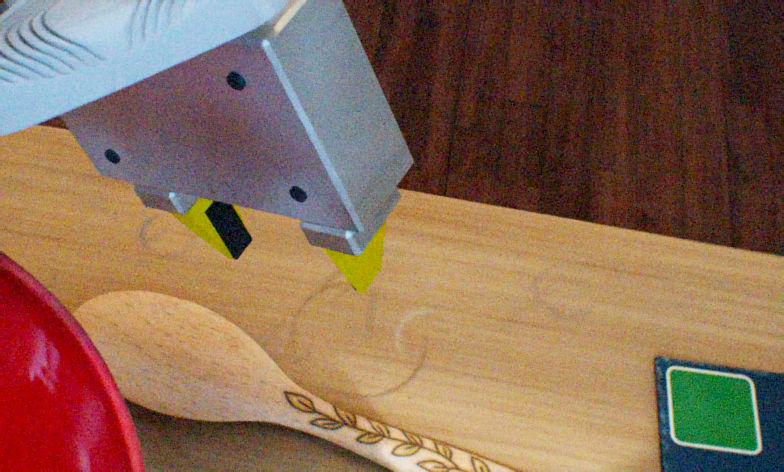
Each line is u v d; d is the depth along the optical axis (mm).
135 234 609
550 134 1695
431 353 581
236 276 599
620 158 1679
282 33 331
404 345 583
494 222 634
